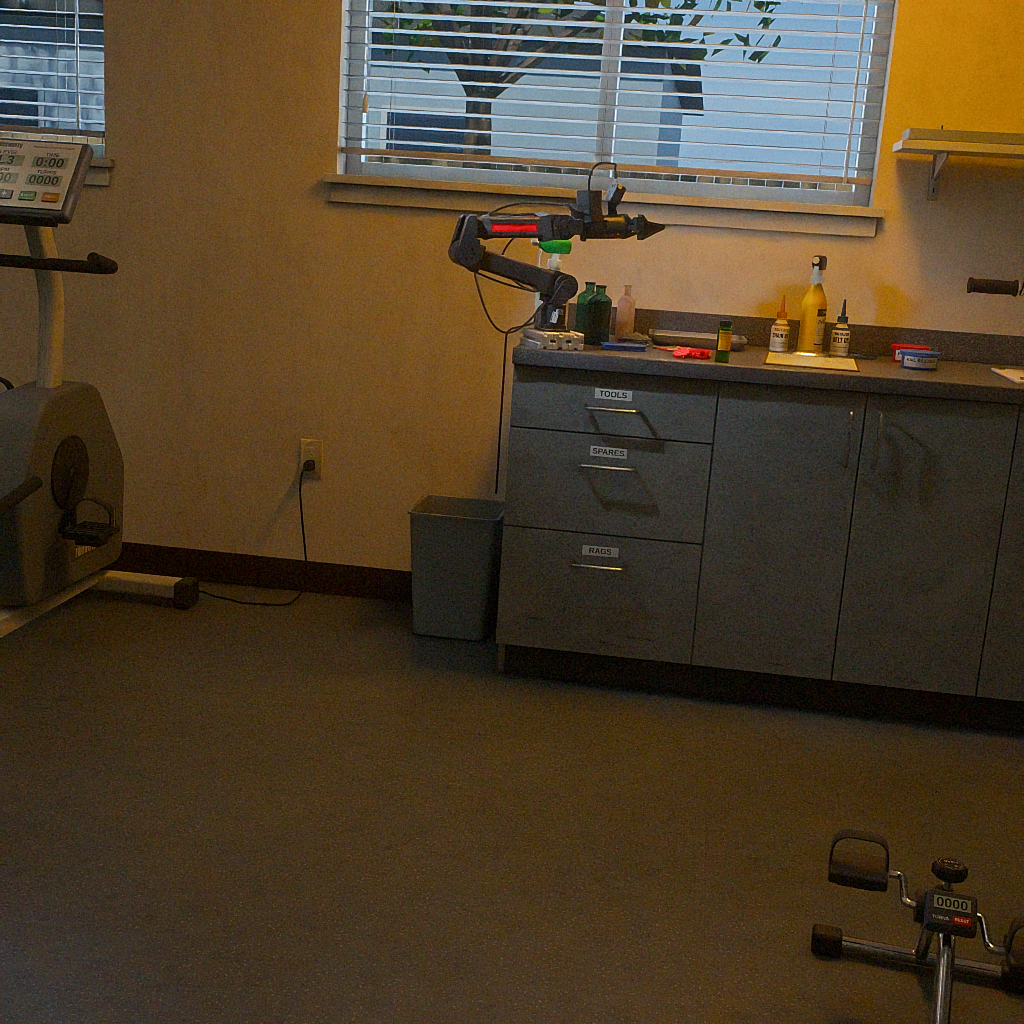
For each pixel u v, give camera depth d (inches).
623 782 110.64
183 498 158.69
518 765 112.64
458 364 150.12
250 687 126.52
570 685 132.83
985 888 96.71
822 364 126.06
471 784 108.28
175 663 131.66
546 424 126.19
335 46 144.56
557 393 125.39
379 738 116.40
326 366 152.50
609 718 124.70
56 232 153.88
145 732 114.41
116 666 129.77
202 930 84.25
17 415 129.76
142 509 159.79
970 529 122.36
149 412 156.96
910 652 125.69
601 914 89.36
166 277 153.06
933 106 136.83
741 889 94.05
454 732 118.85
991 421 120.00
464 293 148.27
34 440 129.13
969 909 72.29
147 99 148.92
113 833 96.15
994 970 83.92
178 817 99.24
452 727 119.97
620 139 143.78
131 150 150.45
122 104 149.47
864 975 84.21
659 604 128.36
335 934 84.77
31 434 129.07
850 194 143.42
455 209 145.97
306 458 155.04
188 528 159.43
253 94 147.02
